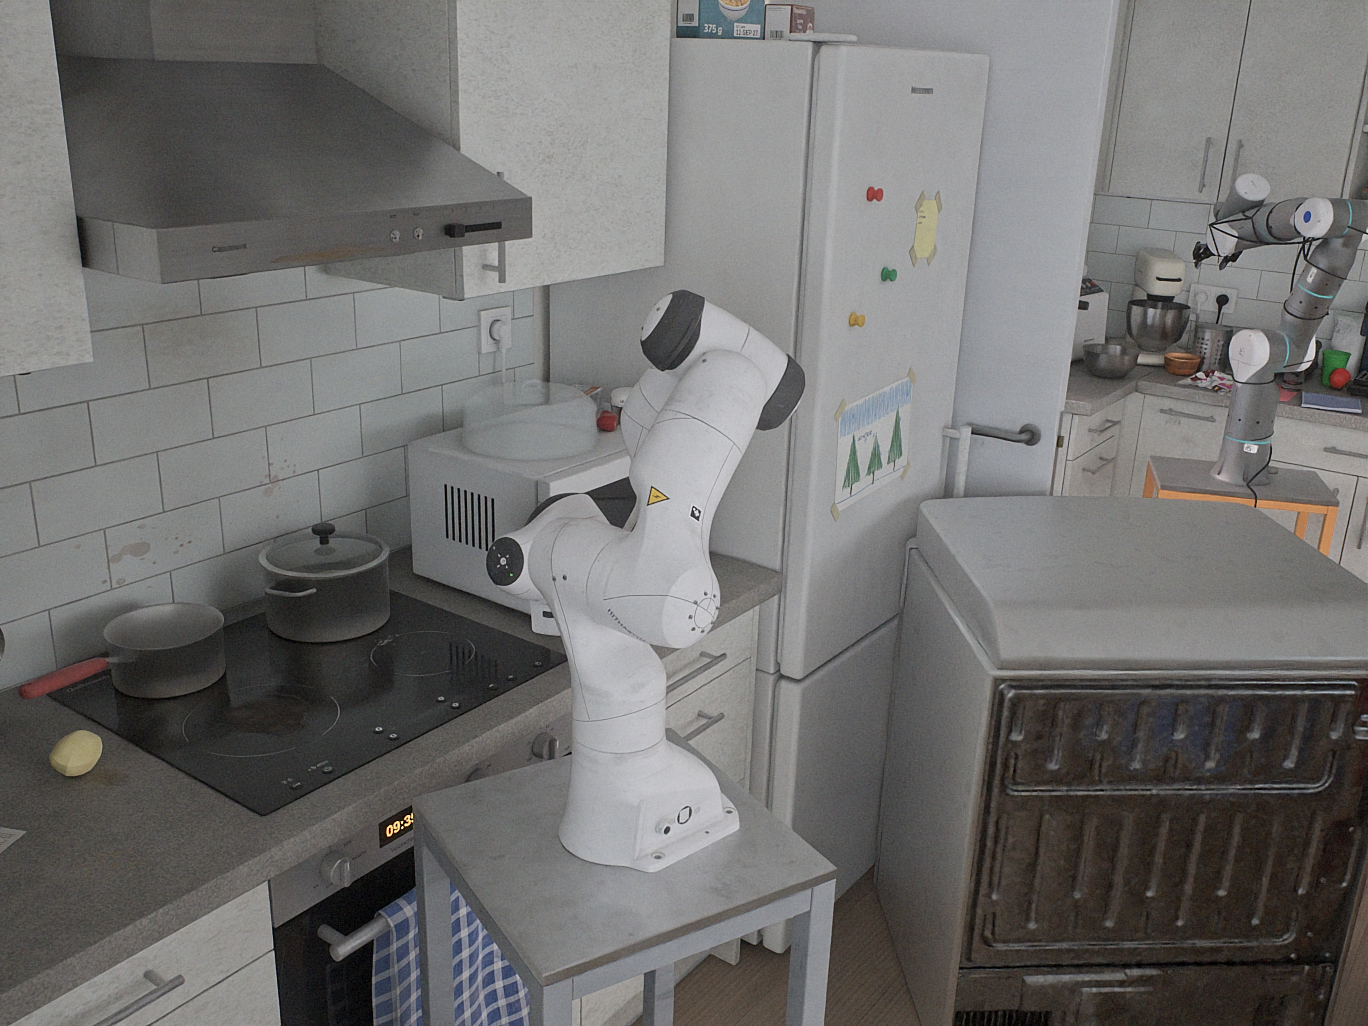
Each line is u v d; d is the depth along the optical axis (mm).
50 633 1901
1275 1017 2438
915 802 2563
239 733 1761
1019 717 2154
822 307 2228
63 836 1526
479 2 1872
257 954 1600
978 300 2847
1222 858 2280
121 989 1444
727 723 2450
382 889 1761
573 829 1511
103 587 1954
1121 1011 2356
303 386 2175
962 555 2342
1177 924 2316
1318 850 2278
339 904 1699
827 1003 2612
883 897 2836
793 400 1572
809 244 2211
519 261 2061
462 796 1621
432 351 2398
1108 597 2176
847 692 2655
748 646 2449
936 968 2397
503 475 2096
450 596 2240
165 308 1934
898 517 2667
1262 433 3516
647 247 2323
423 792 1713
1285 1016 2439
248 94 1641
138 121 1521
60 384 1828
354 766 1690
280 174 1564
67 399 1841
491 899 1425
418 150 1764
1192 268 4435
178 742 1733
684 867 1494
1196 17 3927
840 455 2389
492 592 2186
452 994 1702
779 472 2370
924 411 2653
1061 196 2677
